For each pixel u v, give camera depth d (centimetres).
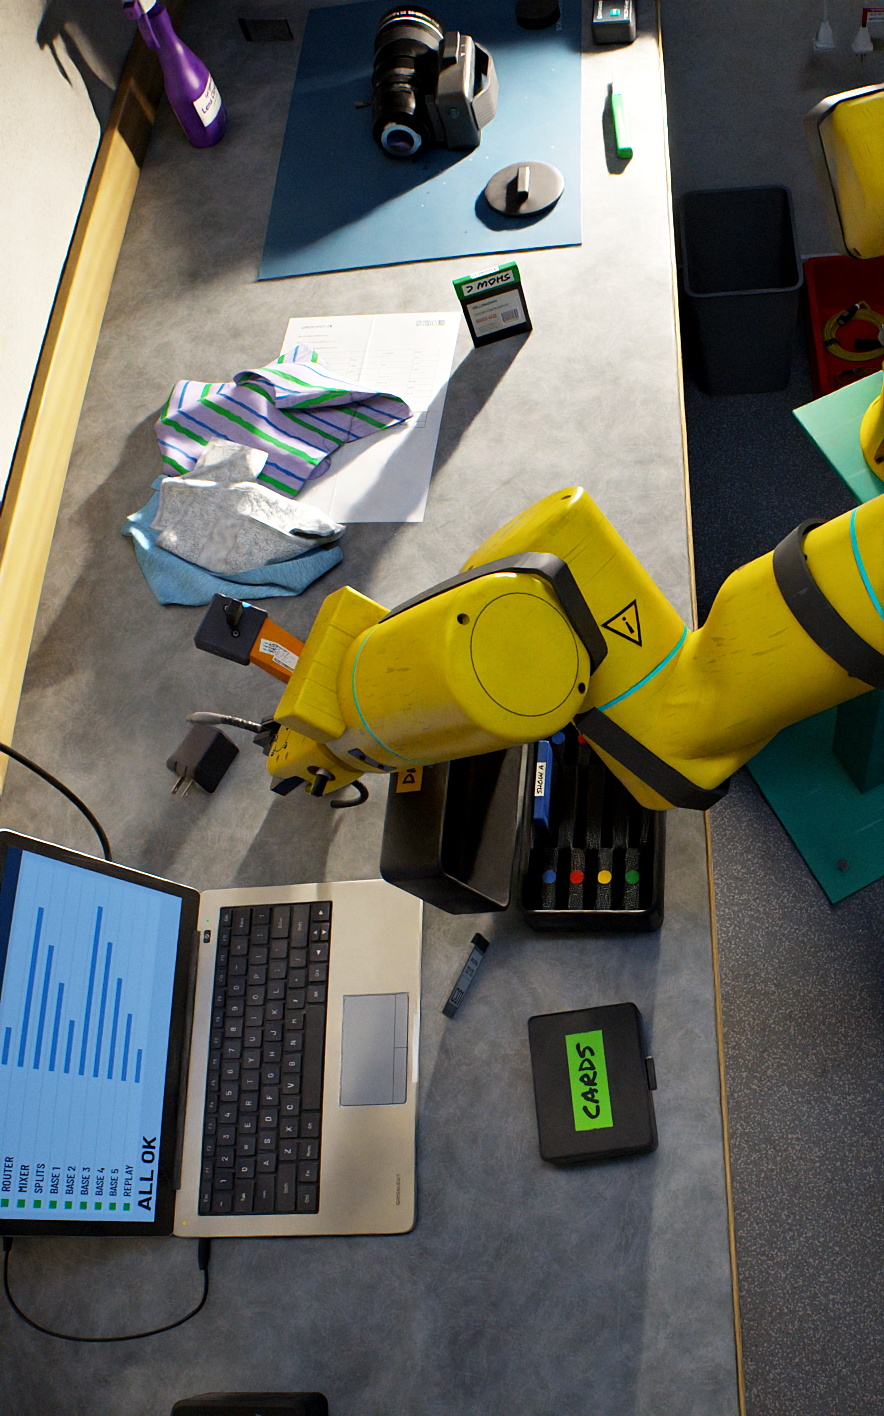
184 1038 97.8
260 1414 82.4
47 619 117.1
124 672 114.1
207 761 105.3
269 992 99.5
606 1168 93.8
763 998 188.4
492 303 121.8
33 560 117.1
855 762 192.5
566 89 142.9
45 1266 92.8
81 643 115.7
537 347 126.5
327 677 70.8
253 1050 97.9
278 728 91.0
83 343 128.3
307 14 153.7
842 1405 164.8
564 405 123.2
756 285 236.7
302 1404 83.0
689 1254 91.0
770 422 231.3
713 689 70.0
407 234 134.4
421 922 101.6
